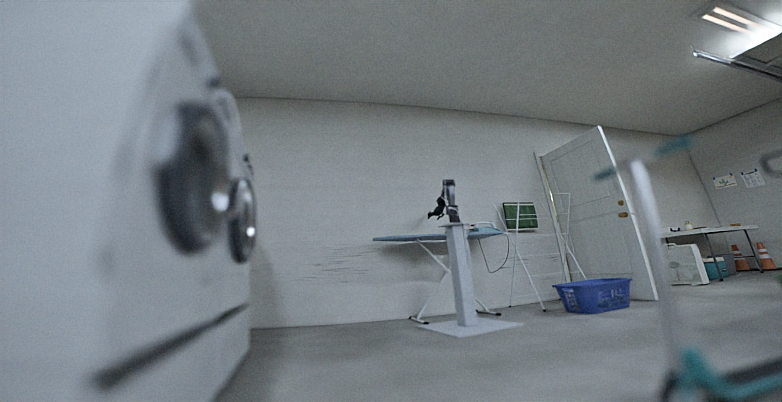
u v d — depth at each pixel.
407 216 3.039
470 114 3.696
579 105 3.604
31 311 0.390
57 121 0.496
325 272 2.686
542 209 3.421
